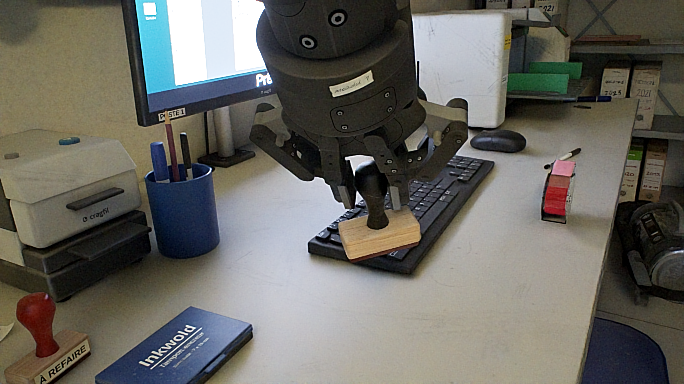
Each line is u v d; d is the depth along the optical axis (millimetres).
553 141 1067
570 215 702
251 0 837
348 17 204
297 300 524
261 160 1017
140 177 922
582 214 703
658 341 1581
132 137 895
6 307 534
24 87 729
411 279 555
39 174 507
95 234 555
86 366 438
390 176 328
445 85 1161
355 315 494
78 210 532
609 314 1724
